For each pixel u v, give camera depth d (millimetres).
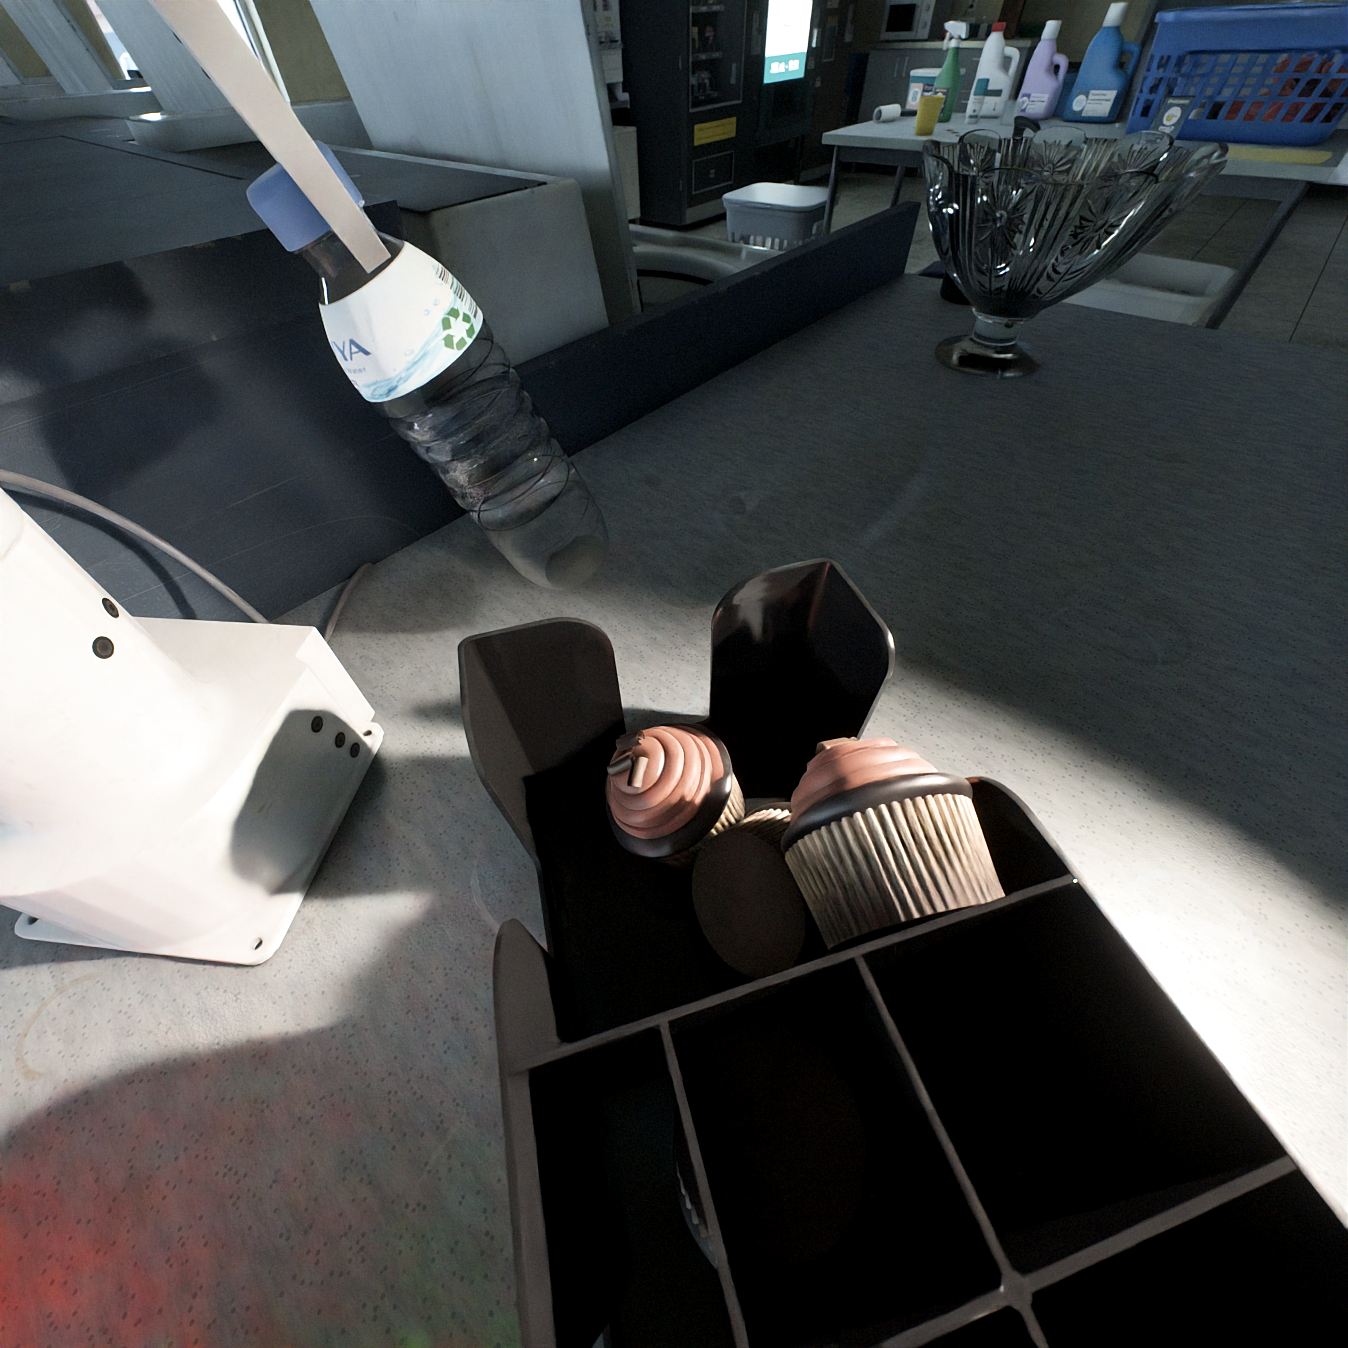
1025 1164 195
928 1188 132
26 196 384
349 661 376
